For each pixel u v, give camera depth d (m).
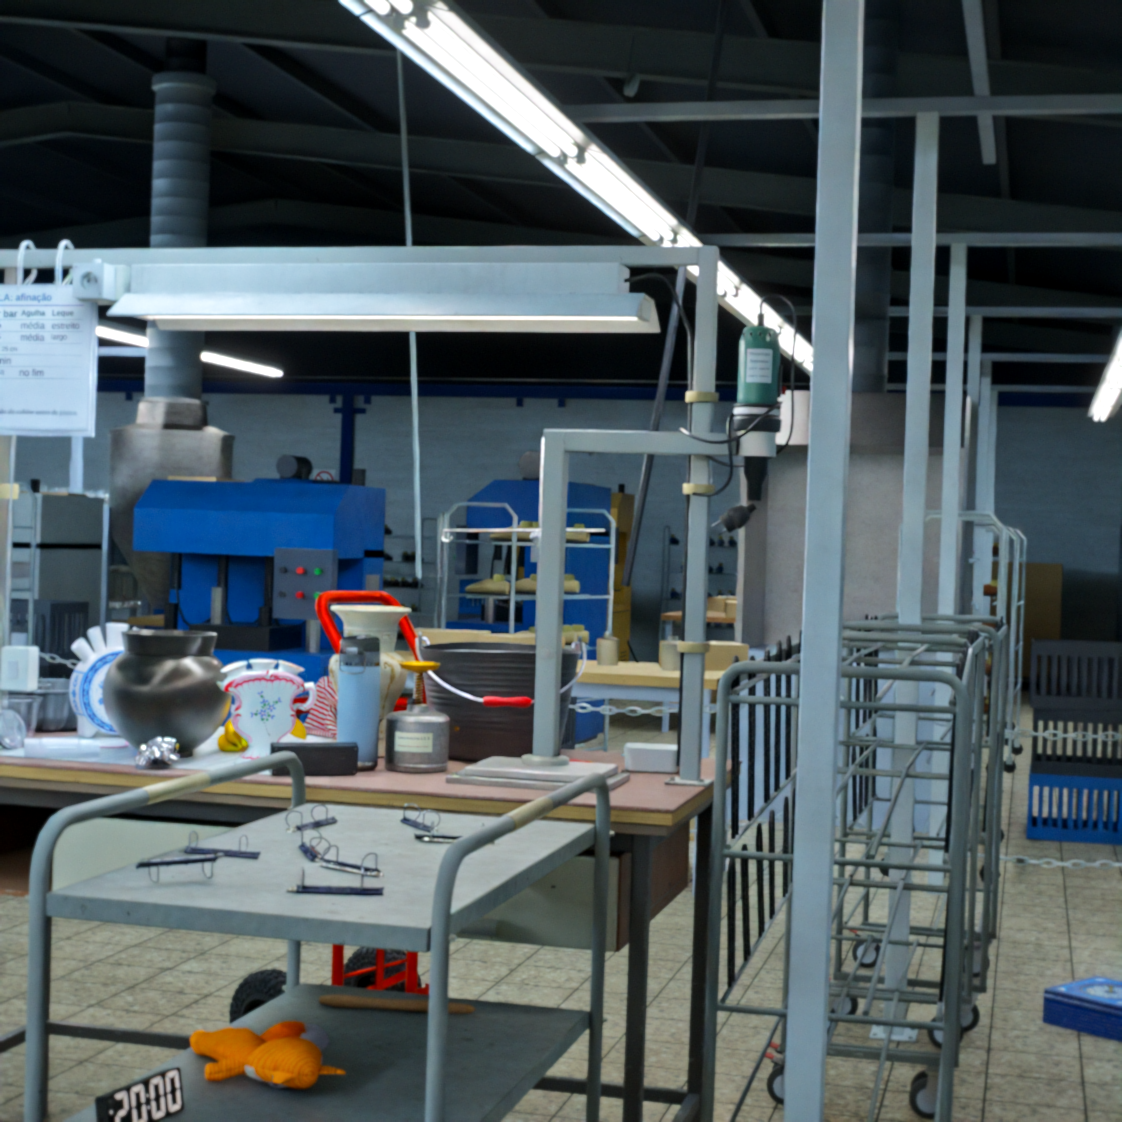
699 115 5.403
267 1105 2.589
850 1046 4.616
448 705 3.742
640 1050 3.253
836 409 3.018
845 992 4.547
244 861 2.707
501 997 5.587
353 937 2.319
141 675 3.541
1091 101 5.132
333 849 2.837
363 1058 2.840
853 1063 4.993
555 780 3.382
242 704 3.548
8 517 3.881
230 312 3.650
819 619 3.026
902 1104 4.634
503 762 3.514
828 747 3.023
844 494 3.023
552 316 3.487
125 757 3.603
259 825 3.040
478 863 2.761
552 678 3.497
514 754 3.731
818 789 3.027
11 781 3.506
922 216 5.246
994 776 5.299
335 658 3.747
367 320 3.796
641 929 3.252
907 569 5.259
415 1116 2.565
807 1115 3.032
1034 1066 5.015
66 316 3.830
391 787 3.333
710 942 3.311
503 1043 2.954
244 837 2.917
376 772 3.534
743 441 3.398
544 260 3.597
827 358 3.022
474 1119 2.561
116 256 3.818
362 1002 3.128
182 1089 2.647
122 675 3.557
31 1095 2.425
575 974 5.917
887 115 5.311
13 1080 4.565
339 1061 2.819
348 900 2.449
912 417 5.254
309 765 3.439
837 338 3.018
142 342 14.352
